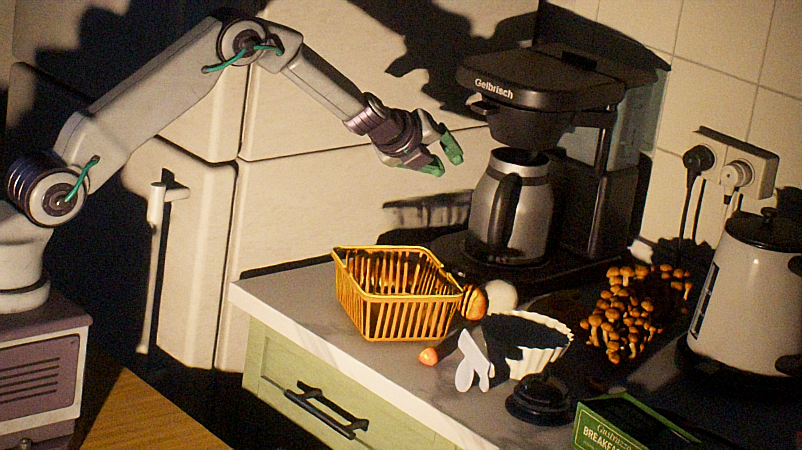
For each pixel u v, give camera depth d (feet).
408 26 8.505
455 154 8.107
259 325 8.123
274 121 8.149
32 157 6.887
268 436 8.179
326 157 8.421
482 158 9.110
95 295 8.836
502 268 8.303
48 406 6.817
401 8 8.441
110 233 8.683
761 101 8.163
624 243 8.612
